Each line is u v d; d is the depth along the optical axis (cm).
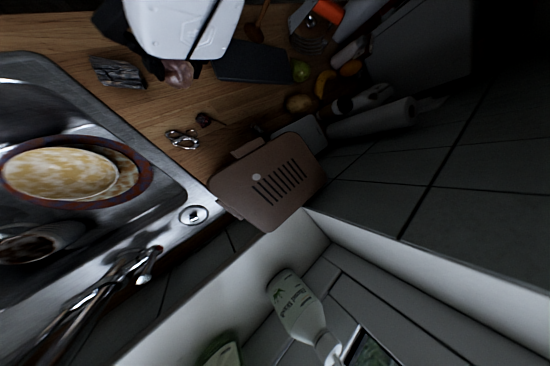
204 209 32.6
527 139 18.8
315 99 47.8
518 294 9.9
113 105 24.5
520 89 30.4
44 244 30.9
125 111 25.3
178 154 29.9
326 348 16.4
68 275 23.5
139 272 28.1
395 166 26.4
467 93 41.9
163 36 12.4
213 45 15.7
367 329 20.2
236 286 23.1
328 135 51.5
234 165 18.5
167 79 20.5
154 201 41.9
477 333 16.0
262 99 38.2
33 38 20.0
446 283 15.1
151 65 17.3
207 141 32.4
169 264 30.8
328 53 48.9
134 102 25.8
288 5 39.6
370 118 38.1
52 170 30.2
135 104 25.9
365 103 44.6
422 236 14.1
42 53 20.5
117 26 11.9
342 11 33.5
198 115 29.6
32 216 31.4
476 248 11.6
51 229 28.4
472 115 30.3
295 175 23.8
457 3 36.9
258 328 25.9
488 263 10.6
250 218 20.3
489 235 12.0
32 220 31.4
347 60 46.8
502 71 45.0
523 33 54.4
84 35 22.3
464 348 15.6
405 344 17.7
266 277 26.0
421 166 23.2
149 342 17.8
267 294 25.3
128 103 25.4
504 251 10.8
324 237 33.4
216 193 17.6
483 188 15.6
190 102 30.1
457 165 20.0
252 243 24.3
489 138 21.9
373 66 56.7
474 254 11.4
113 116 24.4
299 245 29.5
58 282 23.1
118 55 24.3
